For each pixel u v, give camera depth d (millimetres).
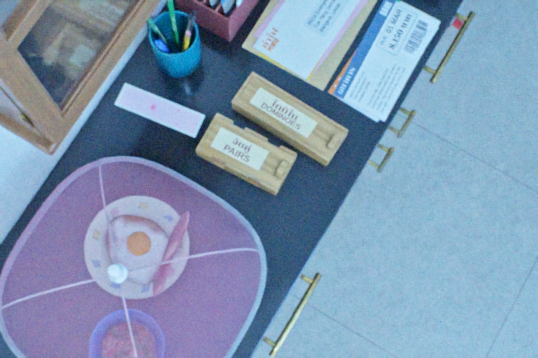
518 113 2260
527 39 2316
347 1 1401
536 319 2119
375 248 2160
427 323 2113
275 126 1311
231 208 1304
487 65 2295
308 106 1320
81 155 1331
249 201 1316
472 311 2122
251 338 1262
